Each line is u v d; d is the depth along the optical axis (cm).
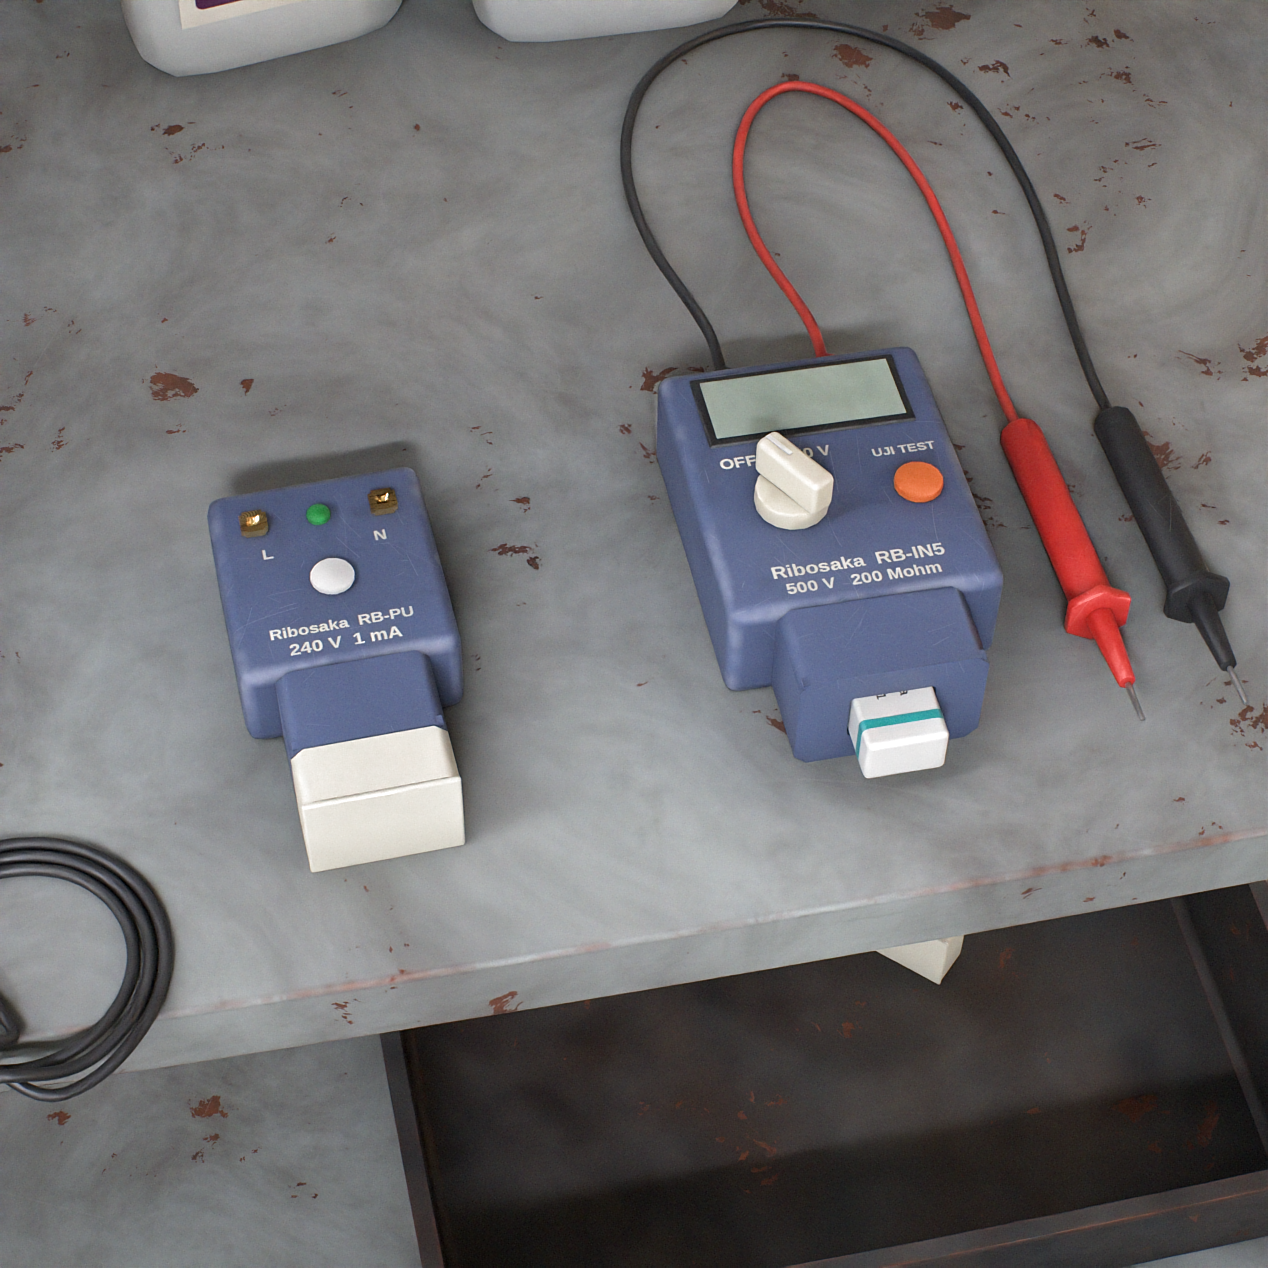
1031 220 100.3
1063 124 104.0
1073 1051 139.5
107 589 87.7
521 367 94.6
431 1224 122.7
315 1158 134.8
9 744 83.5
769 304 96.9
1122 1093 137.9
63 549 88.8
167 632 86.6
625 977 80.8
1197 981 142.4
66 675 85.4
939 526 84.8
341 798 78.3
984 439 92.8
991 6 108.8
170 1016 77.5
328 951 78.9
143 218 99.4
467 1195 133.5
